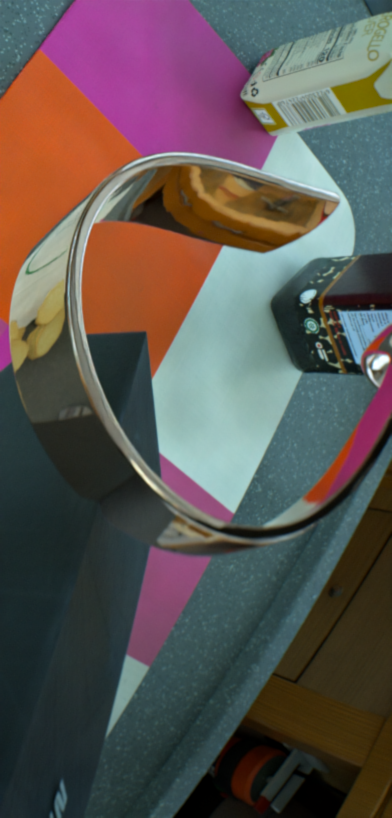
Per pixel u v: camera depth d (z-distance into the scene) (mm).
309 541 445
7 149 357
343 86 375
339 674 1027
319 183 465
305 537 444
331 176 476
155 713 380
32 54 372
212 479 404
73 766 59
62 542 66
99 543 70
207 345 408
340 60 371
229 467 411
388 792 811
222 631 406
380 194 503
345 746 906
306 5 480
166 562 385
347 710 958
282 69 406
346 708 962
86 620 64
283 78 405
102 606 70
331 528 441
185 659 392
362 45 361
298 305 410
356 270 401
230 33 441
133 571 85
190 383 400
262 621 421
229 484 410
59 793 55
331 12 494
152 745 378
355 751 889
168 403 392
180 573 389
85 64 383
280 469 435
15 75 366
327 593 1182
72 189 373
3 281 351
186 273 404
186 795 369
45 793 52
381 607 1086
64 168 372
